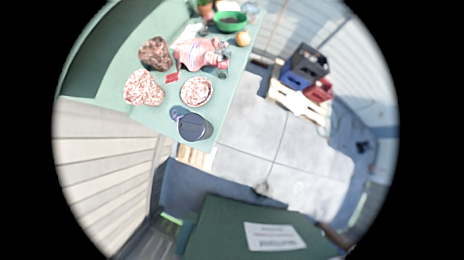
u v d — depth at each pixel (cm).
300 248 39.5
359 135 122.1
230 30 36.6
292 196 117.5
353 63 53.9
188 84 37.7
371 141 120.4
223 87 39.0
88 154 22.6
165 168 115.5
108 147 34.6
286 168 120.6
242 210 90.0
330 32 45.8
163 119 38.3
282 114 125.0
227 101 38.6
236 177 120.4
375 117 79.6
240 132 123.8
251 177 120.3
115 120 36.5
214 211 77.6
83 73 11.6
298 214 92.5
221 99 38.7
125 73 27.9
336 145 121.6
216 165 121.5
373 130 104.6
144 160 70.8
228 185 119.8
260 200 118.0
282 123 124.3
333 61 72.4
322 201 115.1
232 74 39.3
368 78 50.4
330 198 114.9
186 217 61.0
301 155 121.4
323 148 121.6
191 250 33.4
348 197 112.9
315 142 122.4
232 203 99.3
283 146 122.5
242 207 95.7
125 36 19.0
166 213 116.3
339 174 117.9
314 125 124.0
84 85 13.3
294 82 110.7
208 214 71.2
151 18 23.2
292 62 82.2
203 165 110.5
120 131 41.6
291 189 118.4
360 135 122.0
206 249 37.1
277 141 122.9
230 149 122.6
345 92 98.1
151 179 82.7
